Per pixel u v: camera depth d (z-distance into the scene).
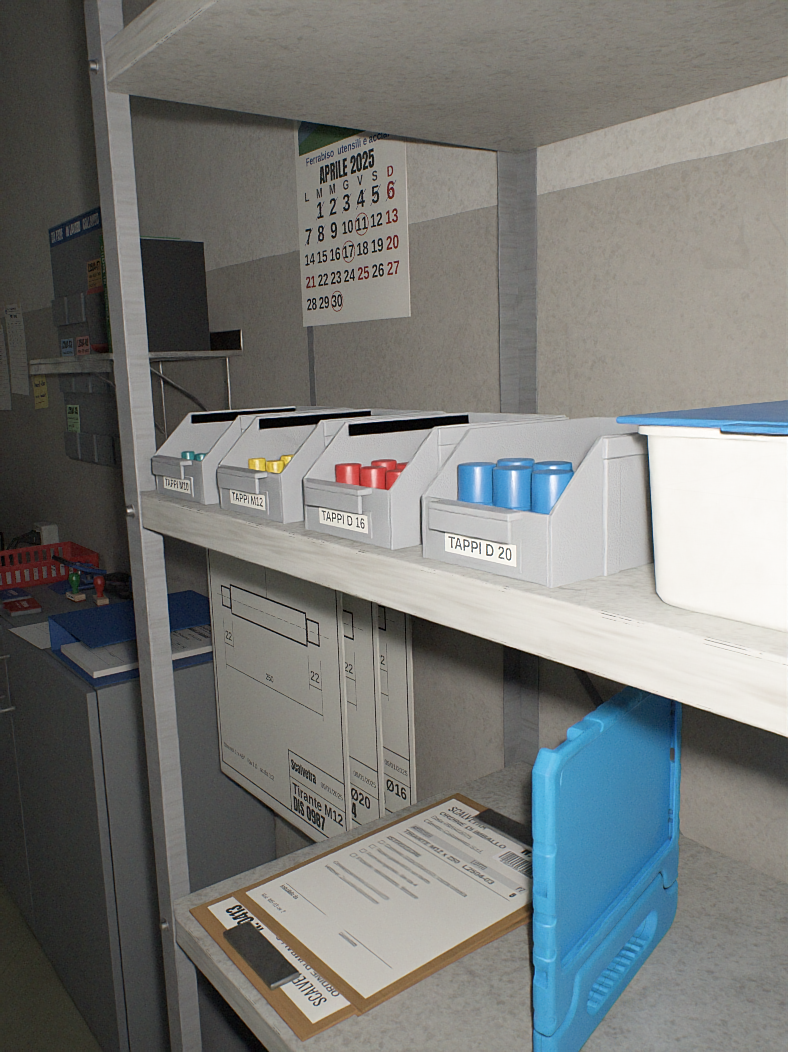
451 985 0.814
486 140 1.052
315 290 1.527
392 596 0.547
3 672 2.167
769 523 0.367
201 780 1.808
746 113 0.889
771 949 0.848
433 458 0.579
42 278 2.730
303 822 1.417
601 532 0.479
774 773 0.958
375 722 1.324
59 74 2.392
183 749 1.776
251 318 1.734
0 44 2.765
